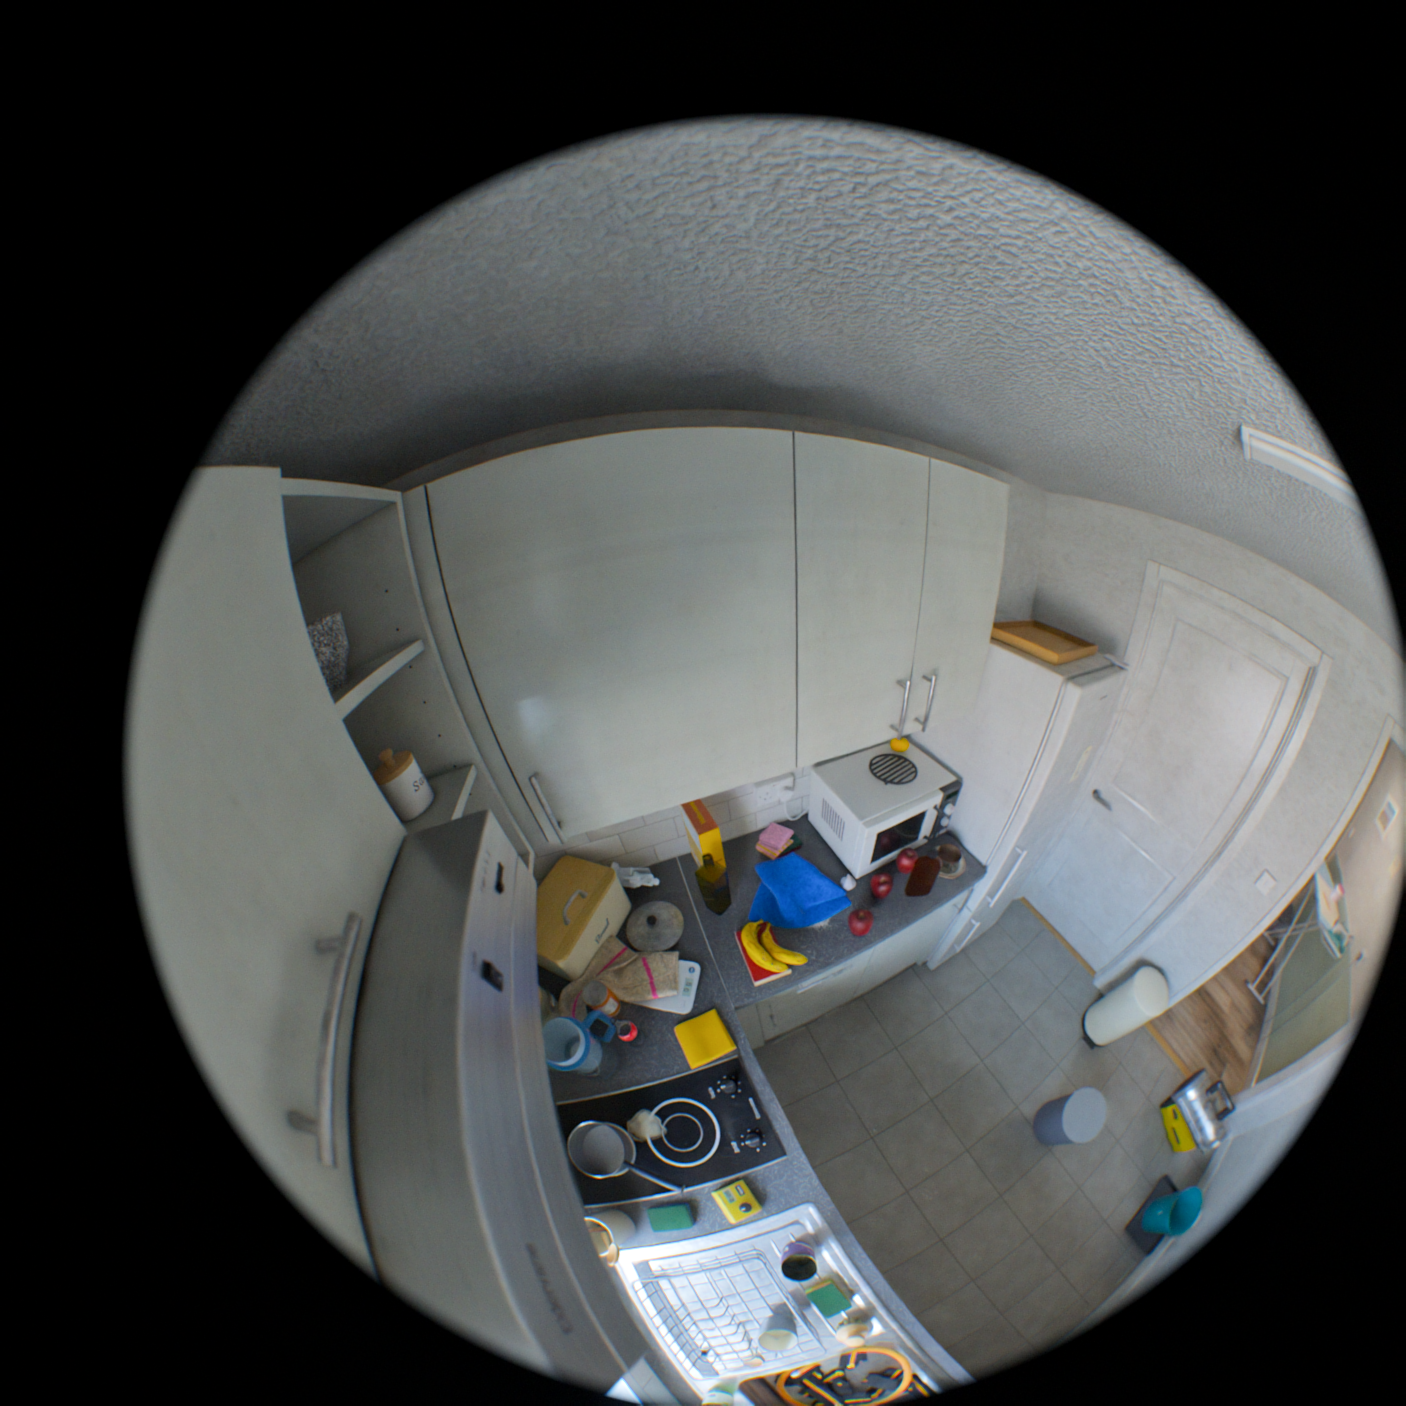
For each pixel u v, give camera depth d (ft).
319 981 0.301
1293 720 1.275
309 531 0.494
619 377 1.237
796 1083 4.295
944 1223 2.075
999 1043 4.304
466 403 0.888
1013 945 5.746
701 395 1.726
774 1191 1.546
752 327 0.910
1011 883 4.695
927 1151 3.133
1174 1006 3.482
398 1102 0.266
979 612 2.865
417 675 1.327
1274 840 1.600
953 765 4.181
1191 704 2.831
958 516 2.239
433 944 0.578
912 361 1.126
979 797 3.891
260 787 0.272
